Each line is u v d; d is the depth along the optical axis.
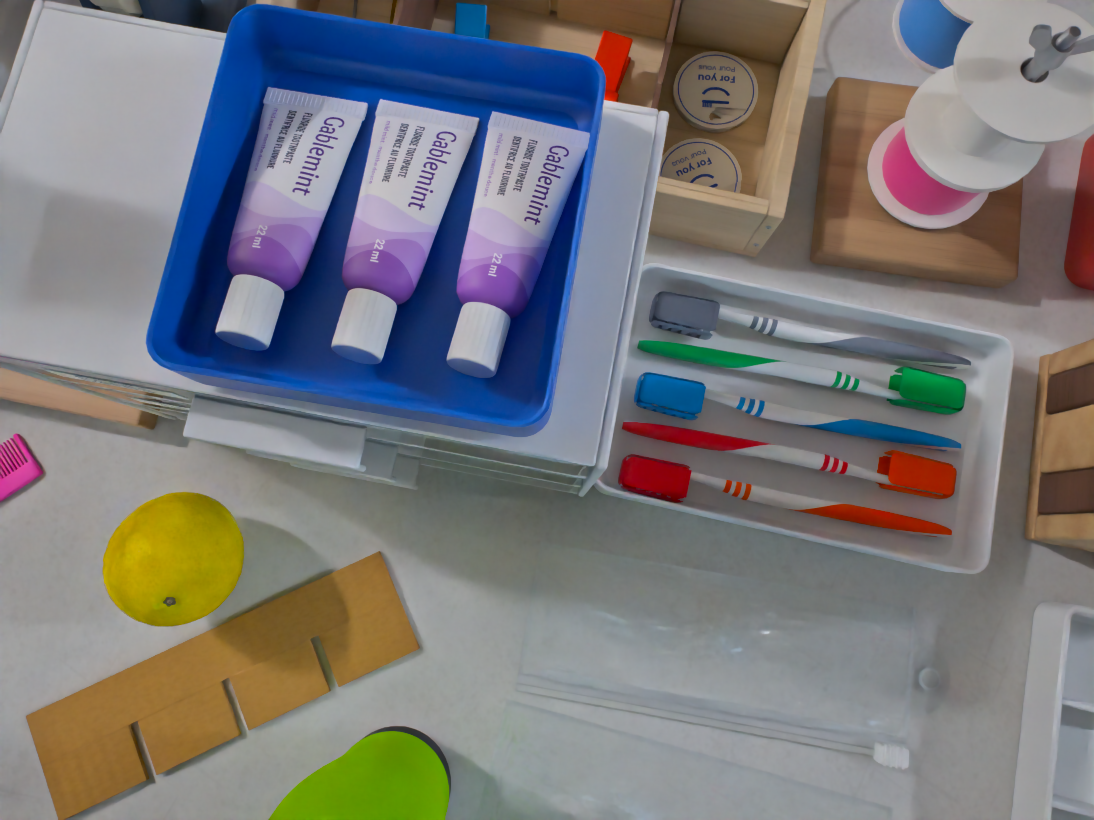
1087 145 0.439
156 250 0.260
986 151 0.366
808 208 0.444
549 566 0.408
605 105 0.270
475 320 0.232
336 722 0.394
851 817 0.386
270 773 0.390
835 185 0.424
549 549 0.409
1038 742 0.376
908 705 0.395
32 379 0.406
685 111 0.442
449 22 0.458
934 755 0.391
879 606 0.404
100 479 0.416
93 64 0.272
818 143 0.451
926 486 0.394
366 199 0.247
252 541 0.410
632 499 0.400
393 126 0.260
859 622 0.403
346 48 0.259
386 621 0.399
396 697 0.396
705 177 0.437
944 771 0.390
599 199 0.263
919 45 0.450
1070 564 0.408
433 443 0.304
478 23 0.435
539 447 0.248
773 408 0.405
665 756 0.391
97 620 0.403
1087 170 0.432
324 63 0.267
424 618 0.403
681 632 0.402
